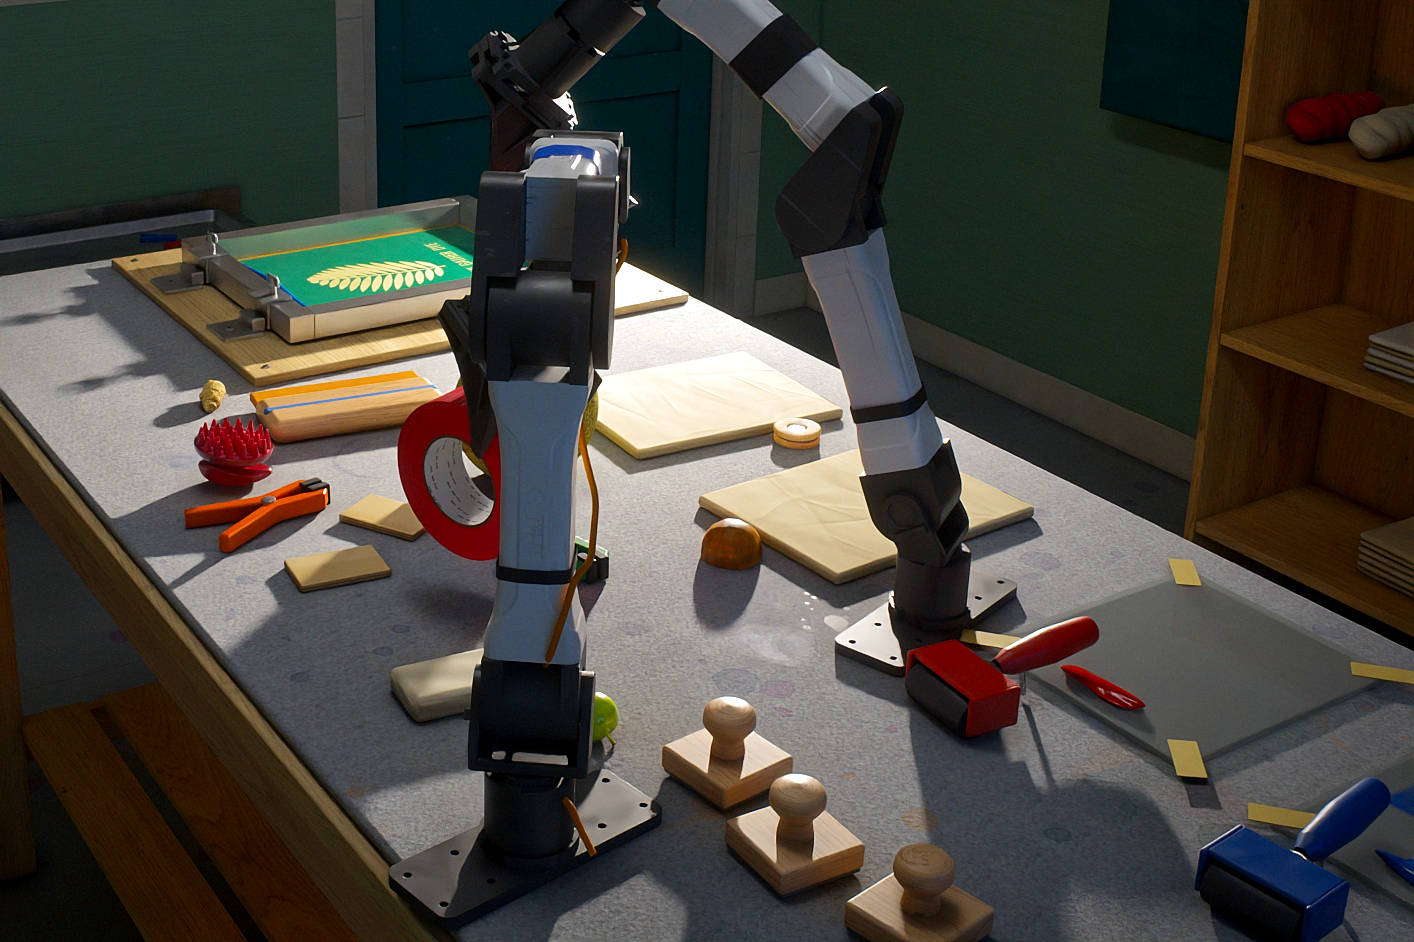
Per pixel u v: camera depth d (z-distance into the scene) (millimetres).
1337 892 1169
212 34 3985
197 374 2151
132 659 3244
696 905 1231
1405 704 1460
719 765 1348
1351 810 1234
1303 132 3244
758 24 1510
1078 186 4118
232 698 1503
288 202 4180
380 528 1760
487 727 1253
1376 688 1484
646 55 4662
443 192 4485
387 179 4383
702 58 4751
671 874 1263
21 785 2611
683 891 1245
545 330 1193
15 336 2268
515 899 1237
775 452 1944
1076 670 1493
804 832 1258
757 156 4823
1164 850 1283
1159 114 3765
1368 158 3161
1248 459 3533
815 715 1457
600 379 1538
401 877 1243
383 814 1330
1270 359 3297
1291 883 1178
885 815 1328
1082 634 1474
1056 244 4201
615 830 1295
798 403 2040
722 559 1693
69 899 2604
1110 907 1223
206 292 2391
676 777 1369
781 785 1259
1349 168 3117
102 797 2423
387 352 2189
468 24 4400
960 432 1993
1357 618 3371
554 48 1587
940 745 1414
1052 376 4269
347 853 1325
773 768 1348
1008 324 4373
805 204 1507
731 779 1331
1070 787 1359
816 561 1683
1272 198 3363
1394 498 3500
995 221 4362
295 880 2260
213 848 2320
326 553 1705
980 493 1819
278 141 4128
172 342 2250
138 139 3962
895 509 1544
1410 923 1199
